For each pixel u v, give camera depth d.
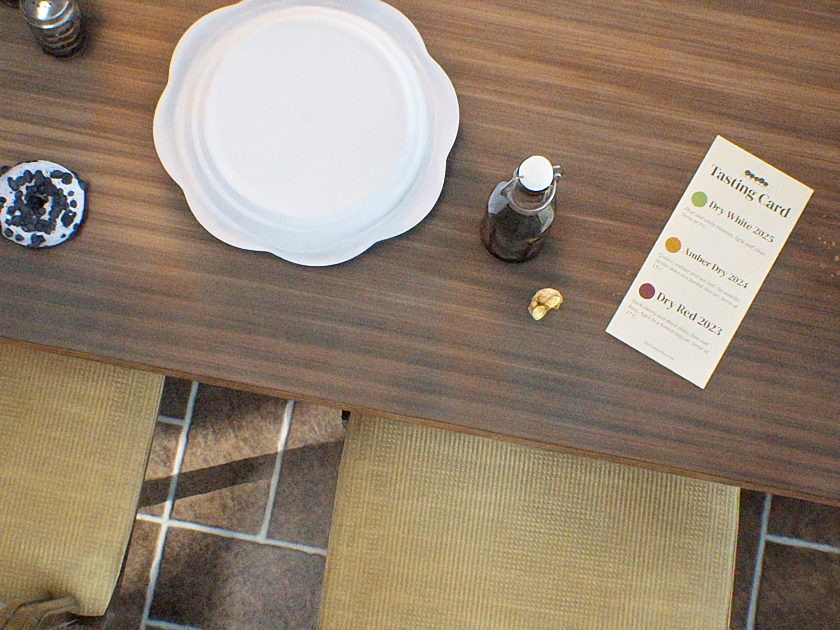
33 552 1.613
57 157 1.400
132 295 1.379
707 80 1.430
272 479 2.110
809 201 1.412
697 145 1.418
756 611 2.096
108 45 1.420
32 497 1.622
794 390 1.380
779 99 1.429
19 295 1.376
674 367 1.378
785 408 1.377
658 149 1.417
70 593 1.614
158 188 1.397
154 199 1.395
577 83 1.426
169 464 2.110
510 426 1.367
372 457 1.645
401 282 1.388
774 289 1.396
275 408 2.128
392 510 1.631
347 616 1.614
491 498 1.636
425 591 1.615
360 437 1.654
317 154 1.376
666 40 1.436
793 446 1.371
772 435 1.372
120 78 1.415
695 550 1.635
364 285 1.386
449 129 1.395
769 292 1.395
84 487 1.625
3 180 1.364
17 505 1.620
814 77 1.433
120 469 1.637
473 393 1.372
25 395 1.643
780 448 1.370
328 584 1.631
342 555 1.632
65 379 1.645
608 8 1.440
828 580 2.106
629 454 1.366
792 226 1.404
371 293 1.385
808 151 1.420
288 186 1.370
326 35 1.397
